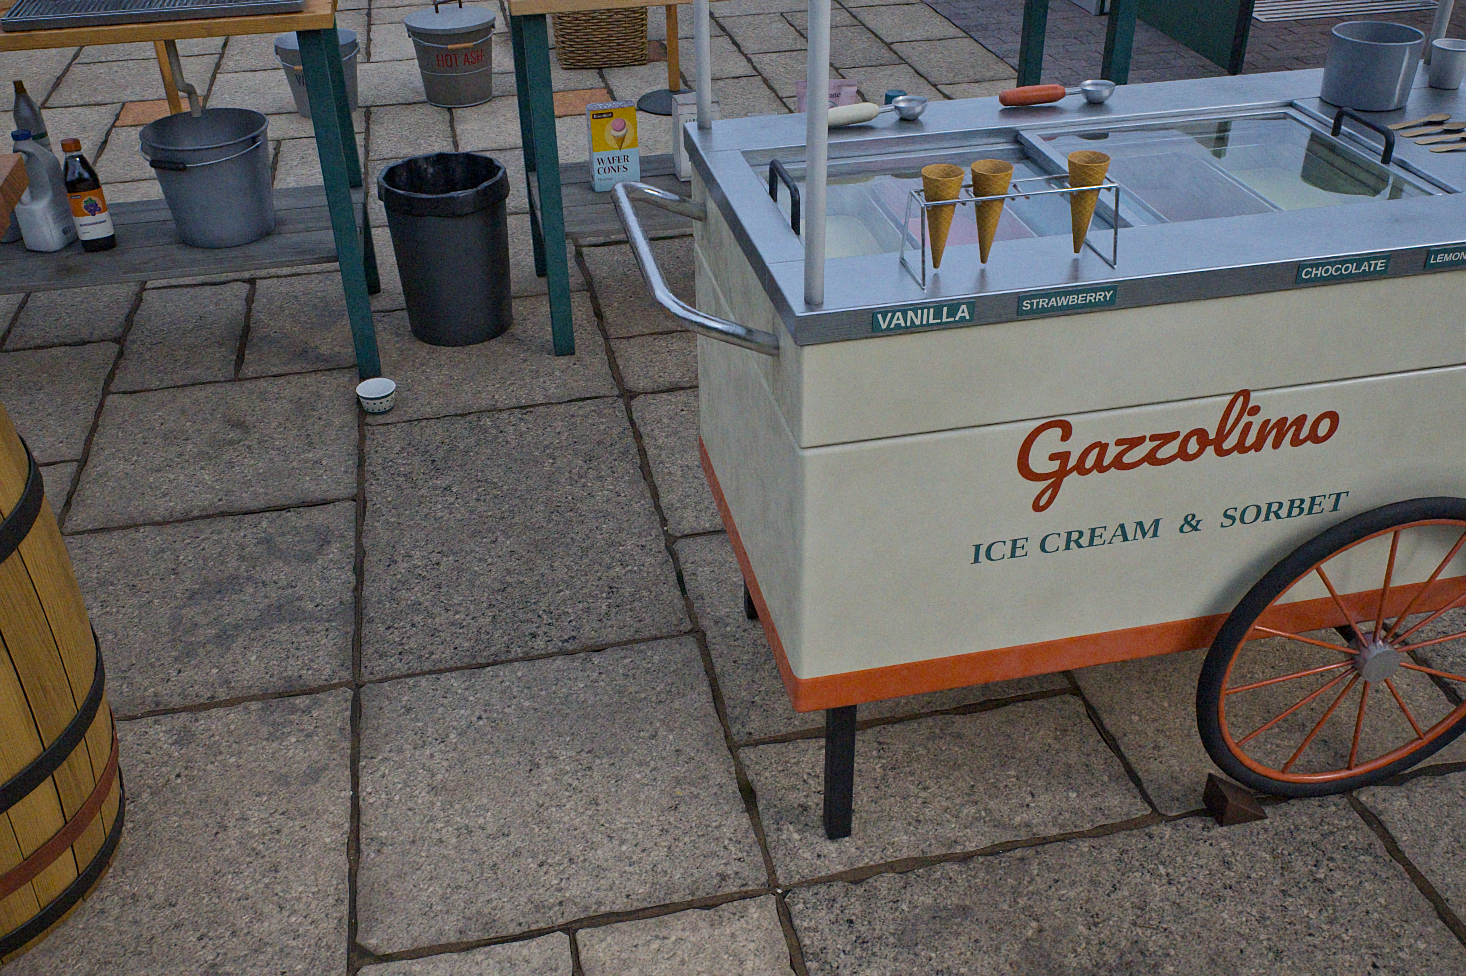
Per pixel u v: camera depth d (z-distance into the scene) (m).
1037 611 1.823
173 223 3.339
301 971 1.865
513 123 4.878
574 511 2.795
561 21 5.324
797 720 2.265
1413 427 1.789
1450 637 1.971
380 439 3.049
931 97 5.049
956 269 1.588
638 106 4.996
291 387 3.258
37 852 1.827
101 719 1.936
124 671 2.398
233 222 3.175
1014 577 1.782
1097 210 1.814
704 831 2.064
